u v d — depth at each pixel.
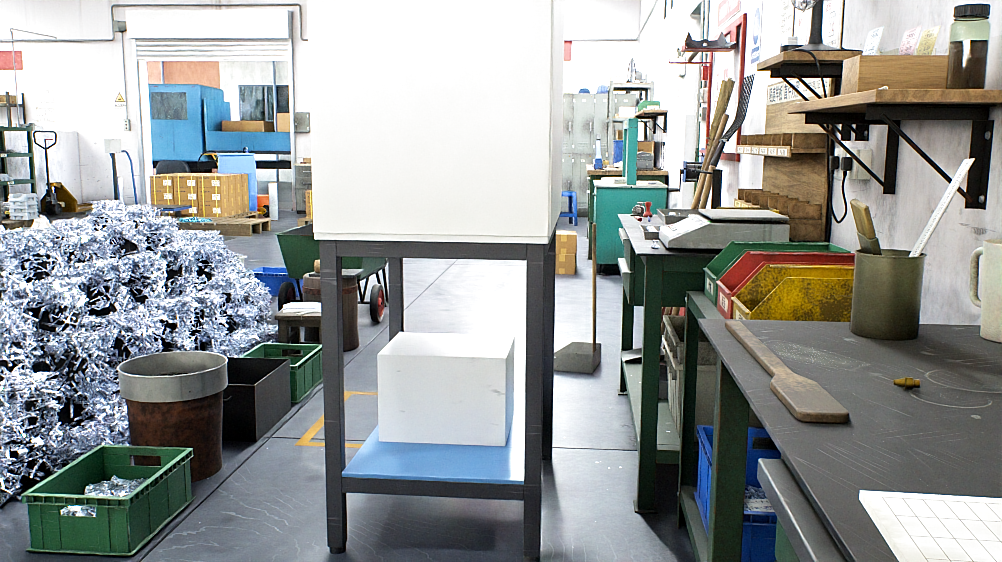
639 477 2.699
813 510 0.862
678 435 2.804
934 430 0.936
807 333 1.407
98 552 2.396
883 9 2.429
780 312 1.802
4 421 2.688
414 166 2.217
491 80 2.166
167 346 3.881
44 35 13.475
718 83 5.360
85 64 13.872
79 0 13.719
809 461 0.842
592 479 2.973
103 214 4.339
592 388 4.067
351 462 2.460
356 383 4.119
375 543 2.489
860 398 1.051
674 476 3.006
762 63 2.712
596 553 2.440
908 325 1.361
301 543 2.486
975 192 1.811
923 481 0.795
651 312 2.615
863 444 0.891
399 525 2.607
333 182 2.242
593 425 3.538
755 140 3.504
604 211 7.400
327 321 2.319
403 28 2.165
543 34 2.137
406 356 2.582
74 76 13.918
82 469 2.652
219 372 2.935
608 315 5.774
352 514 2.681
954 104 1.762
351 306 4.729
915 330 1.371
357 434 3.407
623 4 13.054
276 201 12.182
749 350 1.267
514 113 2.173
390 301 3.106
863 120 2.287
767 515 1.908
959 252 1.910
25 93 14.028
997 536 0.666
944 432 0.930
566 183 13.084
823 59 2.424
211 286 4.521
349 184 2.239
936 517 0.699
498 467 2.431
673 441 2.756
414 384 2.594
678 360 2.746
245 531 2.559
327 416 2.361
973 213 1.846
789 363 1.215
